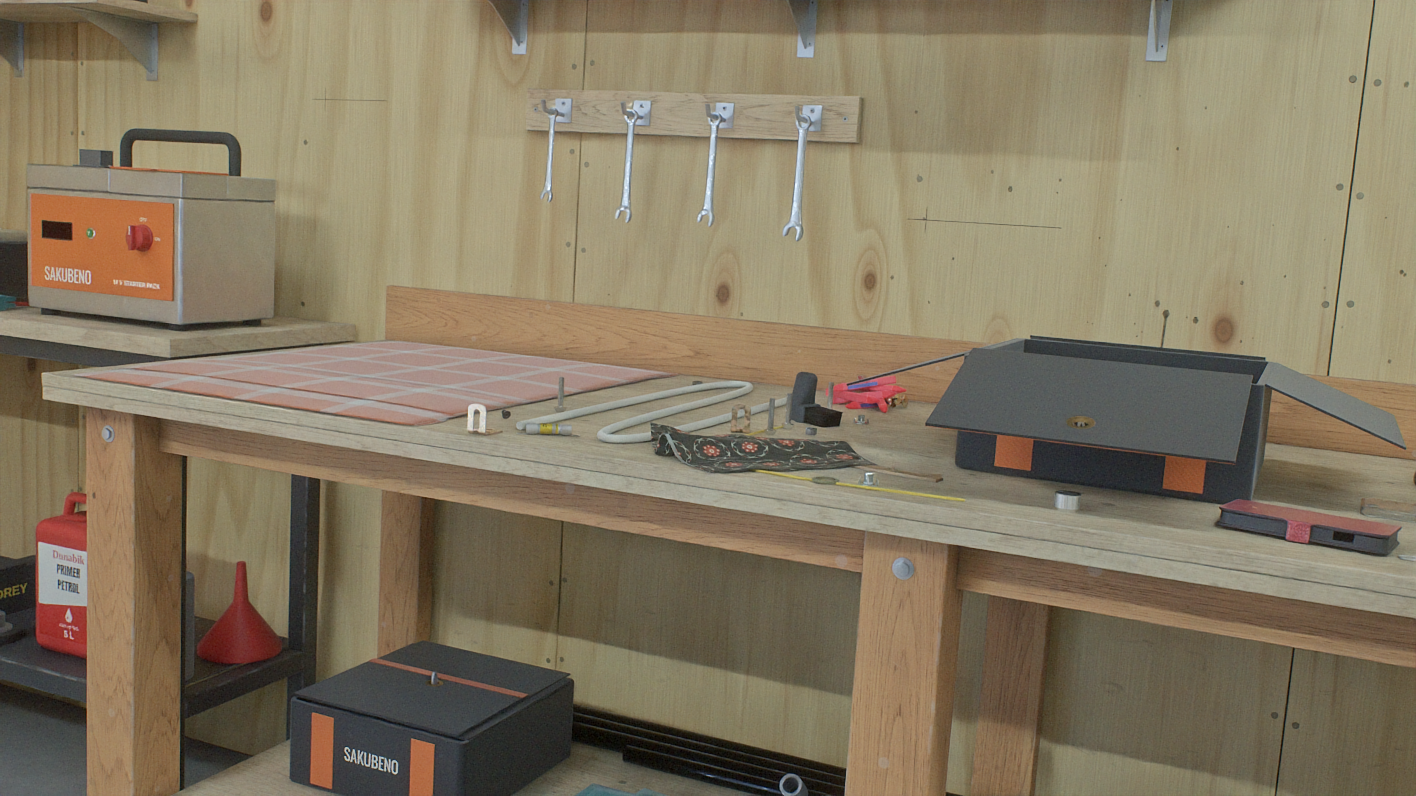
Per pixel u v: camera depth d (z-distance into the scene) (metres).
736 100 2.160
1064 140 1.973
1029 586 1.387
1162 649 1.986
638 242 2.279
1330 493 1.519
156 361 2.195
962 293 2.058
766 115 2.141
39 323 2.243
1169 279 1.931
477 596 2.490
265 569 2.699
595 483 1.481
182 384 1.761
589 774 2.129
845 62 2.098
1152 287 1.942
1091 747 2.044
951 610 1.416
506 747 1.999
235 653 2.462
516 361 2.182
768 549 1.505
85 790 2.583
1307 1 1.822
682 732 2.244
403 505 2.469
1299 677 1.911
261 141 2.595
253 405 1.673
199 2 2.625
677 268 2.254
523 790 2.057
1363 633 1.260
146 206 2.221
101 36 2.741
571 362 2.233
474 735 1.917
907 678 1.404
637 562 2.341
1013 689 2.027
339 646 2.639
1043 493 1.417
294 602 2.557
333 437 1.626
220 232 2.277
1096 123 1.952
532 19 2.322
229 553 2.735
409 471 1.701
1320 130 1.831
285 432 1.657
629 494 1.572
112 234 2.259
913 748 1.409
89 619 1.904
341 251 2.541
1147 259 1.941
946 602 1.391
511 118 2.358
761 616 2.252
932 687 1.394
